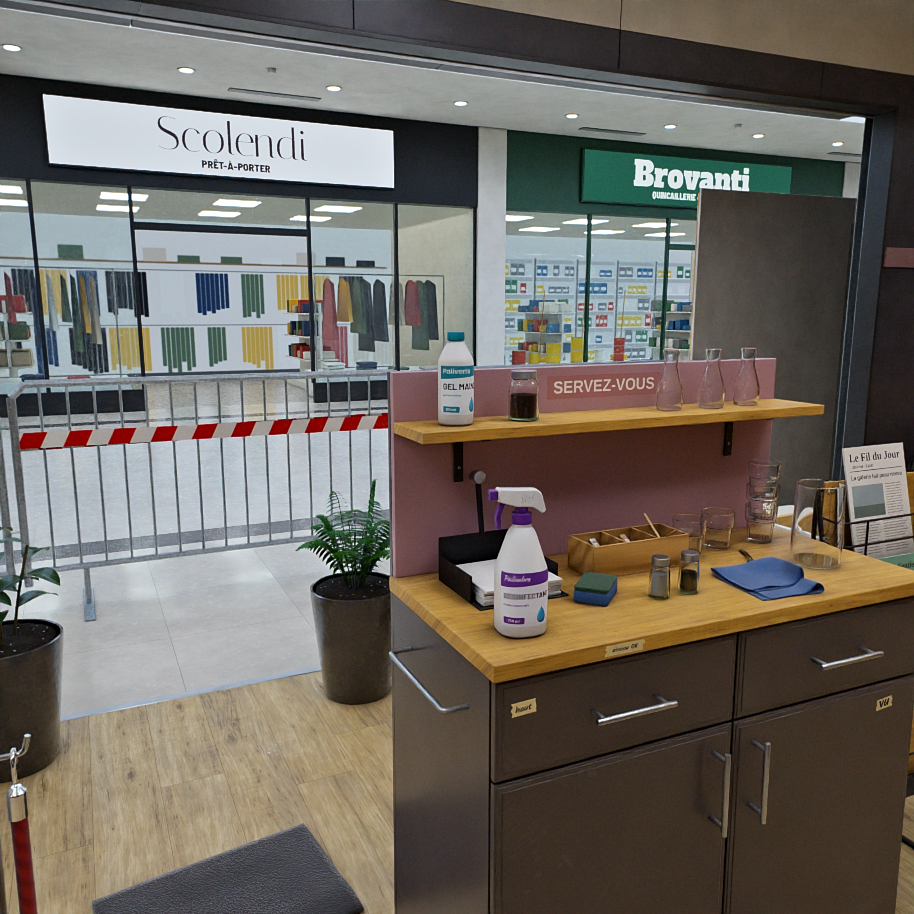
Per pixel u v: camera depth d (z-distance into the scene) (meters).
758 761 1.573
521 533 1.360
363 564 3.060
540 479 1.786
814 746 1.634
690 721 1.481
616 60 3.494
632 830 1.463
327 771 2.636
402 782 1.732
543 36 3.336
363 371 4.498
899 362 4.538
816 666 1.599
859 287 4.471
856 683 1.661
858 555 1.840
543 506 1.372
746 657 1.515
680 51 3.620
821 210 5.708
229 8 2.832
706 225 5.316
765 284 5.606
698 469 1.972
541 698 1.331
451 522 1.710
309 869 2.153
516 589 1.353
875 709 1.696
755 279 5.562
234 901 2.055
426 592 1.594
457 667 1.420
